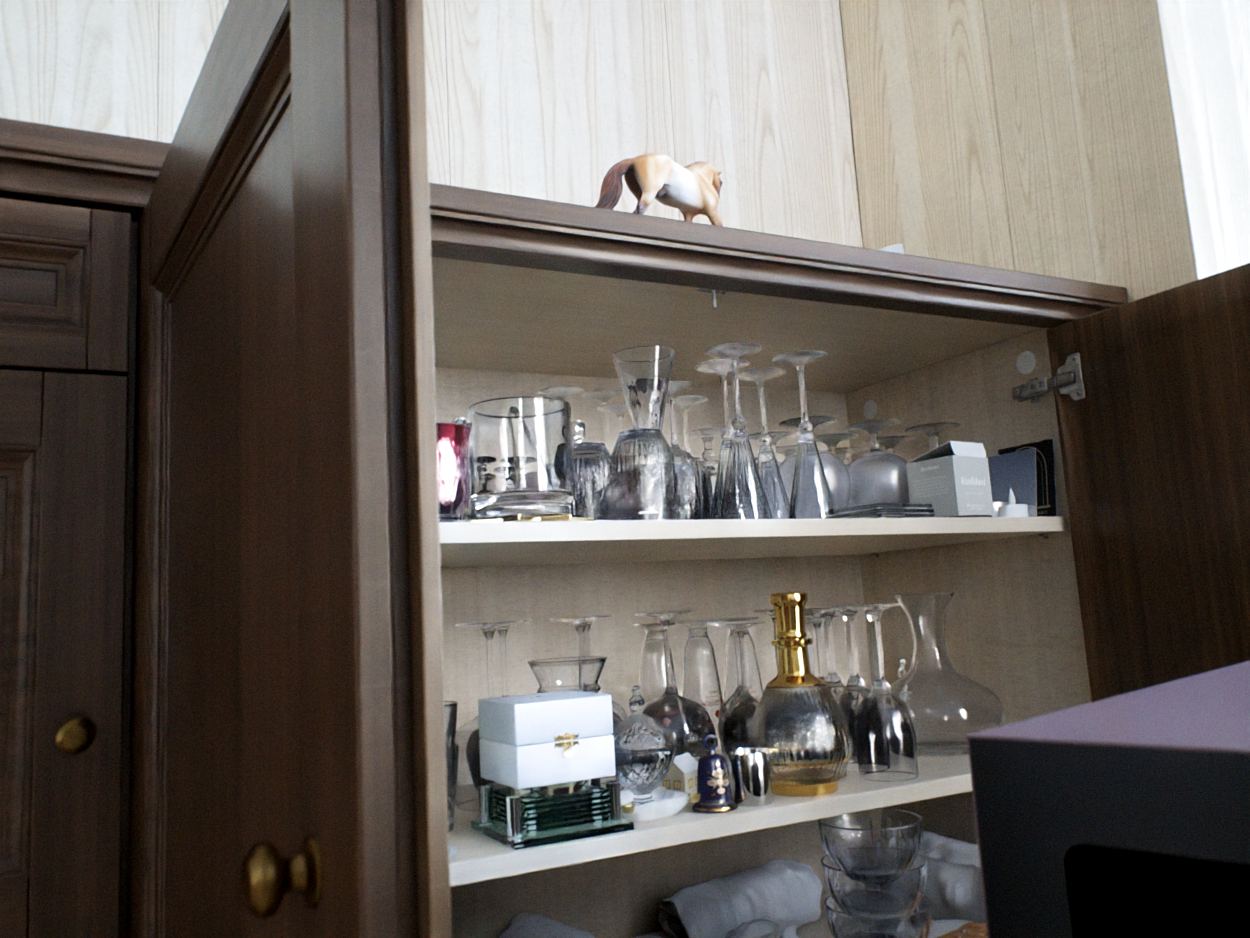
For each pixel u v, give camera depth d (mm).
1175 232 1339
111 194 823
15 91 1263
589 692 1068
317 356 388
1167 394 1220
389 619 347
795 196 1835
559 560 1374
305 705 387
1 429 767
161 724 727
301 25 424
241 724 527
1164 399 1224
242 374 552
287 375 472
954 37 1696
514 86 1598
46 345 790
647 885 1456
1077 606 1346
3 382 772
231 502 565
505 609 1422
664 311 1227
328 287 379
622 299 1170
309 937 372
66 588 770
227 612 565
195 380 672
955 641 1537
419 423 353
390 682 343
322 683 369
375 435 354
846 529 1183
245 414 543
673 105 1738
